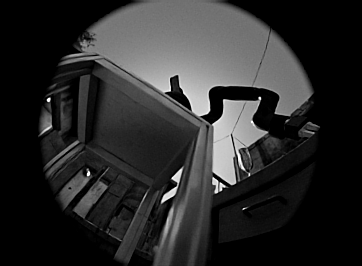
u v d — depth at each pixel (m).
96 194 5.101
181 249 0.104
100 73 0.278
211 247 0.354
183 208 0.136
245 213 0.299
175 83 0.759
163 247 0.118
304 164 0.256
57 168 0.345
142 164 0.481
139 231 0.356
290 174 0.281
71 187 4.645
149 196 0.452
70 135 3.277
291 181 0.267
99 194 5.175
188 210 0.136
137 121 0.375
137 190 2.789
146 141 0.410
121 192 3.022
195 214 0.144
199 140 0.251
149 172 0.497
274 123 0.504
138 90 0.280
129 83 0.275
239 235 0.292
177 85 0.803
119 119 0.388
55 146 2.495
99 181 5.523
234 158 1.649
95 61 0.264
